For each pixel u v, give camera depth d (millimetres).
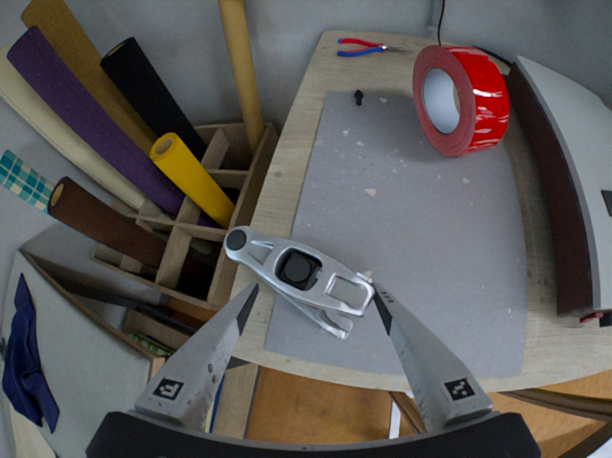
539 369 162
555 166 197
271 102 726
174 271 655
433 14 341
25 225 432
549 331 176
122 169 502
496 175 258
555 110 190
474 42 373
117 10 372
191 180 528
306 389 959
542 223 225
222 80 658
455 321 206
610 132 163
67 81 266
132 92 461
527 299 198
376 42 412
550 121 196
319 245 259
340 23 439
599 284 113
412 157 285
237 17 392
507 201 242
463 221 244
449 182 264
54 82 238
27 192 325
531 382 159
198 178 542
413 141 294
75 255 656
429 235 245
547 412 626
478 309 206
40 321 280
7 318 304
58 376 231
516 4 233
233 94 711
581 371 138
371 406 885
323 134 318
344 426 863
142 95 484
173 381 69
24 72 170
